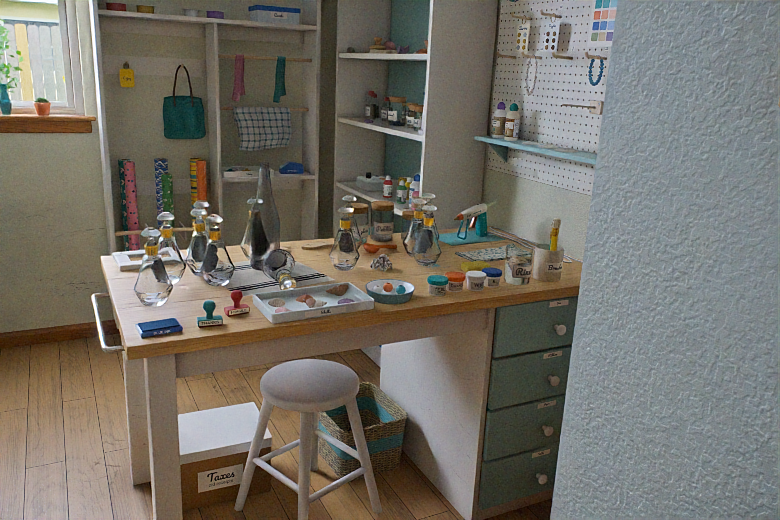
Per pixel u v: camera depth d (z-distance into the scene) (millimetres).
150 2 3017
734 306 419
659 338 474
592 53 2073
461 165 2609
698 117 430
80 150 3050
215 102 3077
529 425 2021
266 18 3090
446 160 2572
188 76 3106
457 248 2279
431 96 2468
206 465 2047
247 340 1515
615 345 513
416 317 1710
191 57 3156
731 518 435
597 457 541
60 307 3193
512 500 2076
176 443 1526
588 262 531
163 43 3086
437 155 2548
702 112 428
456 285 1820
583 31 2100
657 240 468
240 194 3438
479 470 2002
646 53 463
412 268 2029
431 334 1796
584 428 552
